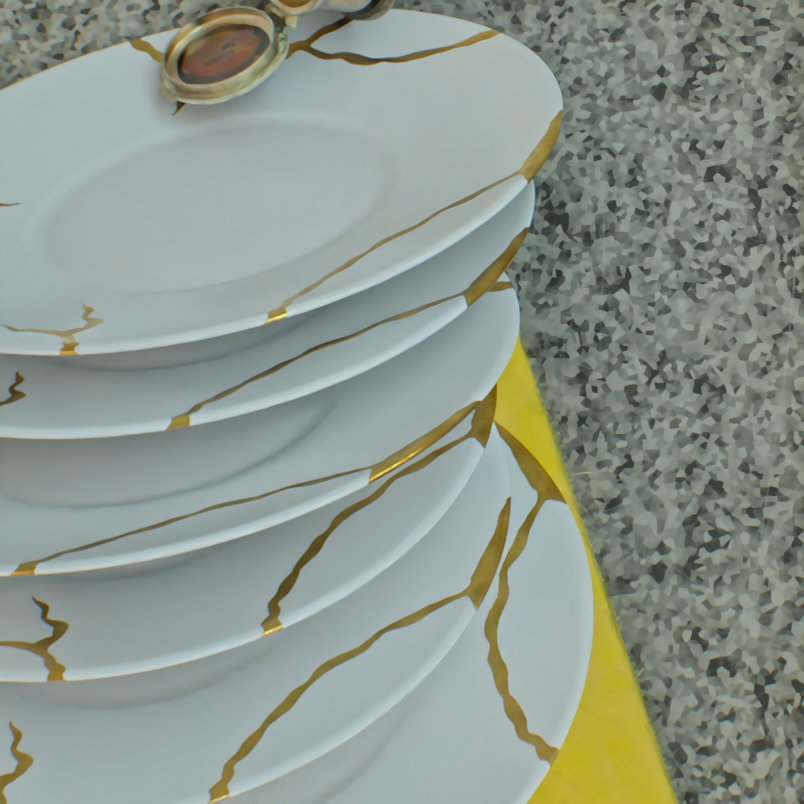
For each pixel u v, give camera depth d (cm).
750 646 53.0
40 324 46.9
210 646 43.8
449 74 55.0
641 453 54.7
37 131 55.4
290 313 45.1
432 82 55.0
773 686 52.7
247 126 55.5
